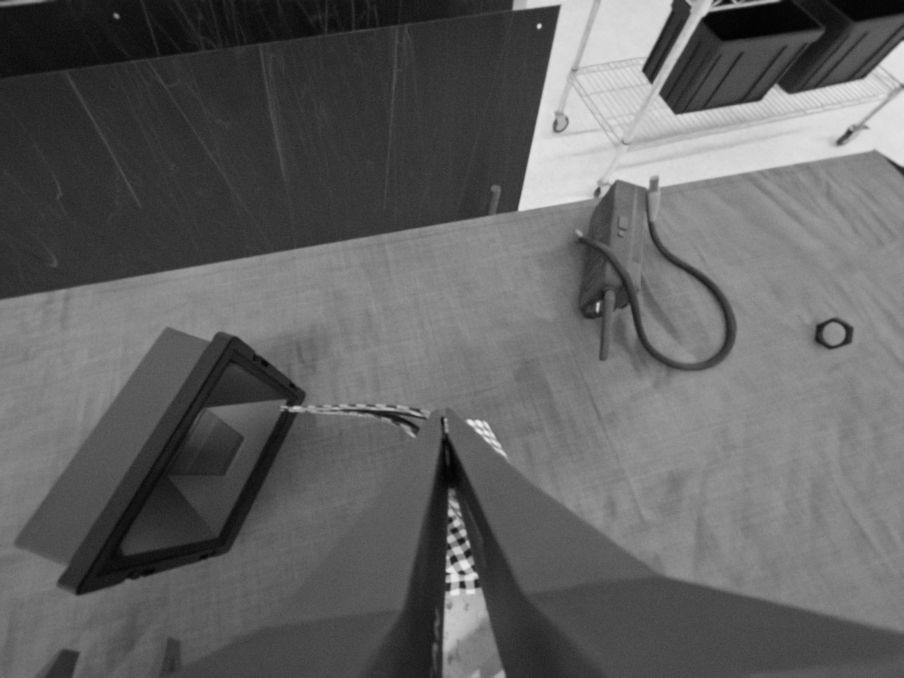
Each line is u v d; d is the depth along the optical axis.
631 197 0.332
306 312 0.336
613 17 2.008
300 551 0.261
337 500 0.275
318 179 0.533
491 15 0.430
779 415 0.313
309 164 0.511
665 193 0.410
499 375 0.319
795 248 0.386
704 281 0.361
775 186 0.421
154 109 0.408
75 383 0.303
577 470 0.290
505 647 0.058
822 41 1.238
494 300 0.348
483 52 0.460
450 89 0.485
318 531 0.267
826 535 0.277
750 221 0.398
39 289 0.546
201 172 0.478
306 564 0.258
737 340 0.340
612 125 1.659
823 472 0.296
